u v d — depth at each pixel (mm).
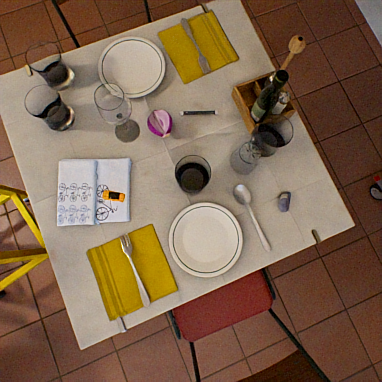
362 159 1577
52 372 1354
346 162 1572
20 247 1446
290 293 1444
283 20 1711
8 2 1680
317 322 1426
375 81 1660
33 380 1346
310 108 1620
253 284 1002
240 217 749
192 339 968
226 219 734
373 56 1688
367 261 1483
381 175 1565
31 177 751
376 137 1601
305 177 772
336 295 1449
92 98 793
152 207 747
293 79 1647
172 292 710
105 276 712
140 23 1682
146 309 704
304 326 1419
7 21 1660
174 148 775
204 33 835
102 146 771
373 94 1645
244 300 992
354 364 1397
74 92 795
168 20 841
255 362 1385
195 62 819
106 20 1677
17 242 1451
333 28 1712
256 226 739
